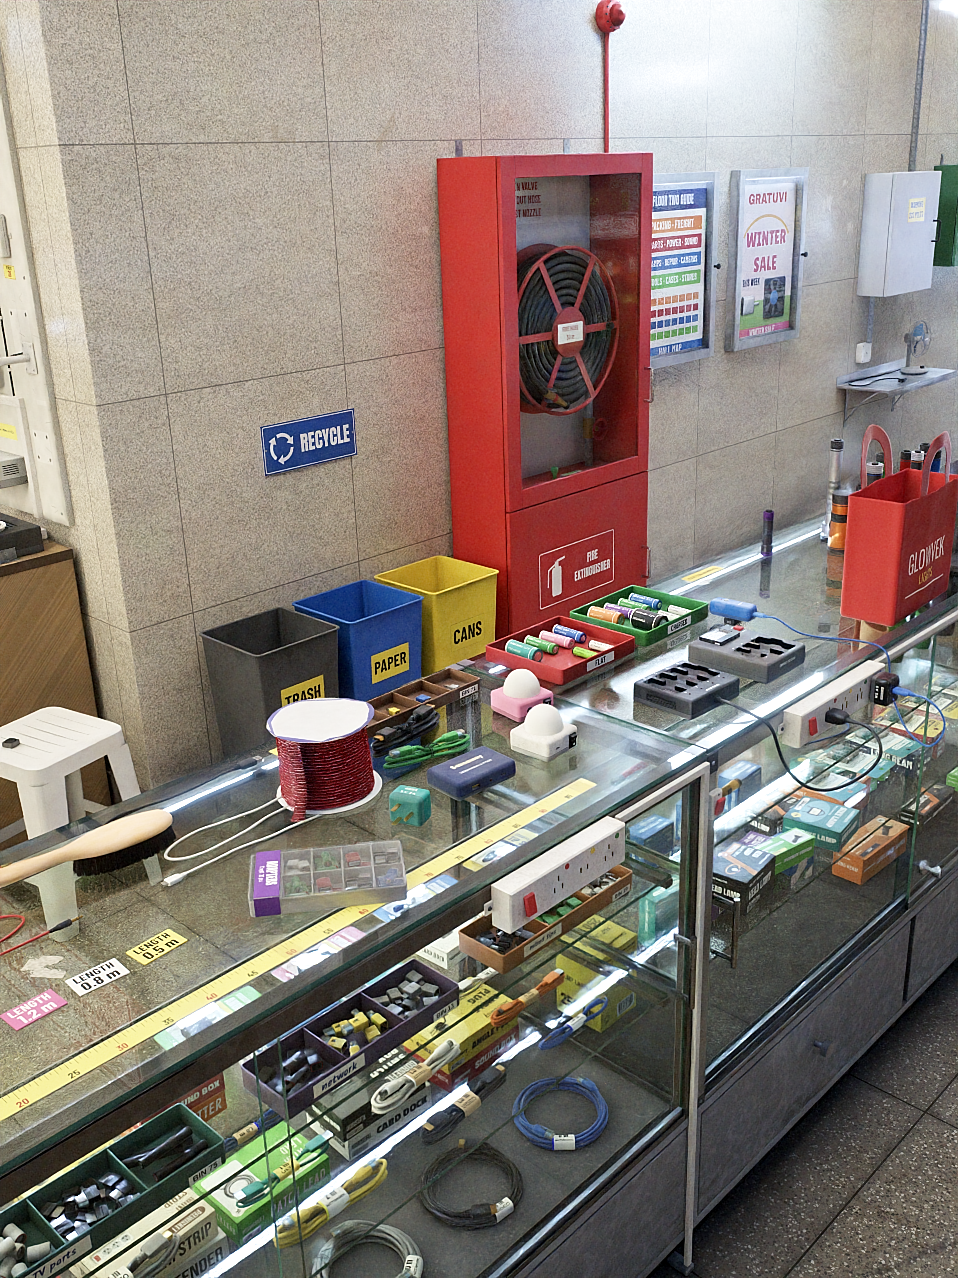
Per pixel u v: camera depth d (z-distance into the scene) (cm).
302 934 131.8
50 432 319.9
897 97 546.0
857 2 505.7
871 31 518.4
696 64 440.1
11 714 327.3
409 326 370.6
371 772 160.9
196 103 304.1
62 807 291.8
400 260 362.3
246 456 338.7
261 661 320.6
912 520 207.7
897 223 541.5
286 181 327.9
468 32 361.2
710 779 172.4
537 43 382.1
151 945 130.8
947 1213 211.8
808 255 522.6
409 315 369.6
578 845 149.1
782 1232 209.2
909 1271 201.1
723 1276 201.4
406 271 364.9
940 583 224.6
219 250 318.0
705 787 170.3
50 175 287.7
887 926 236.3
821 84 500.4
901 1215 211.7
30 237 302.4
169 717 339.9
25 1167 103.8
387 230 356.2
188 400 321.5
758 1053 204.7
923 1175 219.9
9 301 315.6
